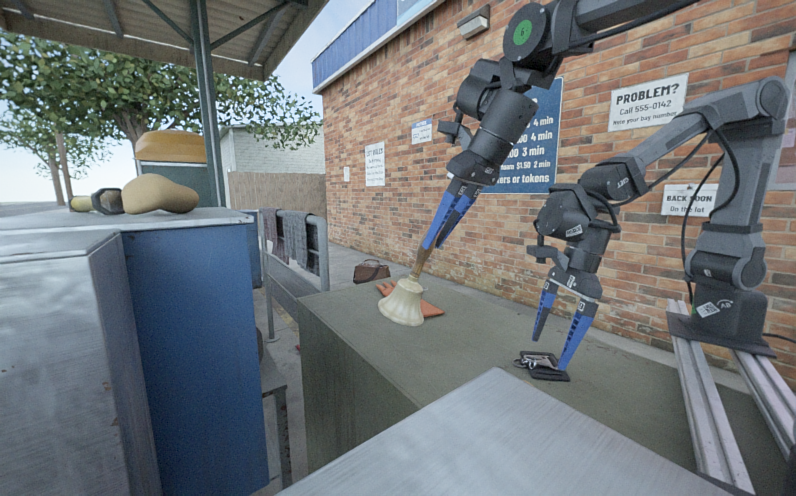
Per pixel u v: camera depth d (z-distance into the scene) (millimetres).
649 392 442
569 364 515
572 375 484
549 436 115
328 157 6437
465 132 411
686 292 2004
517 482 97
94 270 253
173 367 443
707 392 398
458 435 116
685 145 1936
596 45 2275
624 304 2299
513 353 551
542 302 547
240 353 497
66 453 250
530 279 2912
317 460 845
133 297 406
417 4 3541
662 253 2084
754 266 497
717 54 1784
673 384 460
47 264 231
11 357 225
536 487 96
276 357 2084
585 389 450
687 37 1879
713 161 1842
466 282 3590
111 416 265
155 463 415
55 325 237
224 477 506
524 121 363
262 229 2187
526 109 355
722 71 1775
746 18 1683
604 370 497
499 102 363
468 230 3482
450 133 422
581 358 533
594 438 114
